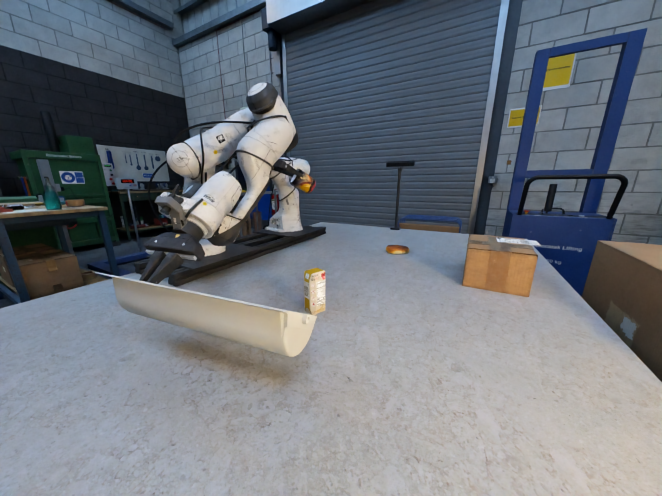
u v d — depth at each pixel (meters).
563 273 1.842
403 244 1.255
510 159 3.070
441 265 0.936
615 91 1.738
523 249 0.694
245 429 0.319
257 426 0.322
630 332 0.645
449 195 3.443
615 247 0.771
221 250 0.958
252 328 0.322
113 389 0.382
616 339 0.492
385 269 0.898
